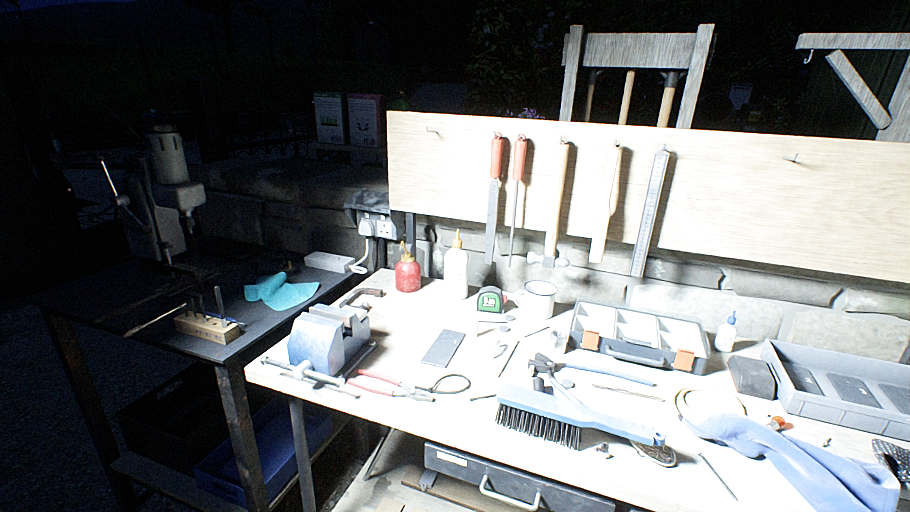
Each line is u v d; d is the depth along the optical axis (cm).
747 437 74.6
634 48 140.1
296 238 162.4
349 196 147.2
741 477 71.0
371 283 133.1
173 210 130.7
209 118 178.3
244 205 165.6
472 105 520.7
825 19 631.0
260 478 116.8
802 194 92.3
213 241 161.7
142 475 138.5
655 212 101.1
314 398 88.6
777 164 91.9
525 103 527.1
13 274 287.0
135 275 133.1
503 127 109.5
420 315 116.2
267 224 165.0
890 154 84.9
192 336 103.6
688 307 120.6
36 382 214.3
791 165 91.1
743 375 90.7
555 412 73.6
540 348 103.6
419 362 97.0
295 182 154.1
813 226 93.7
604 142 102.4
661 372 96.4
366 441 173.7
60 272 319.2
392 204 129.2
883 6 272.1
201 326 101.5
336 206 151.2
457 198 121.0
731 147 93.8
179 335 103.8
